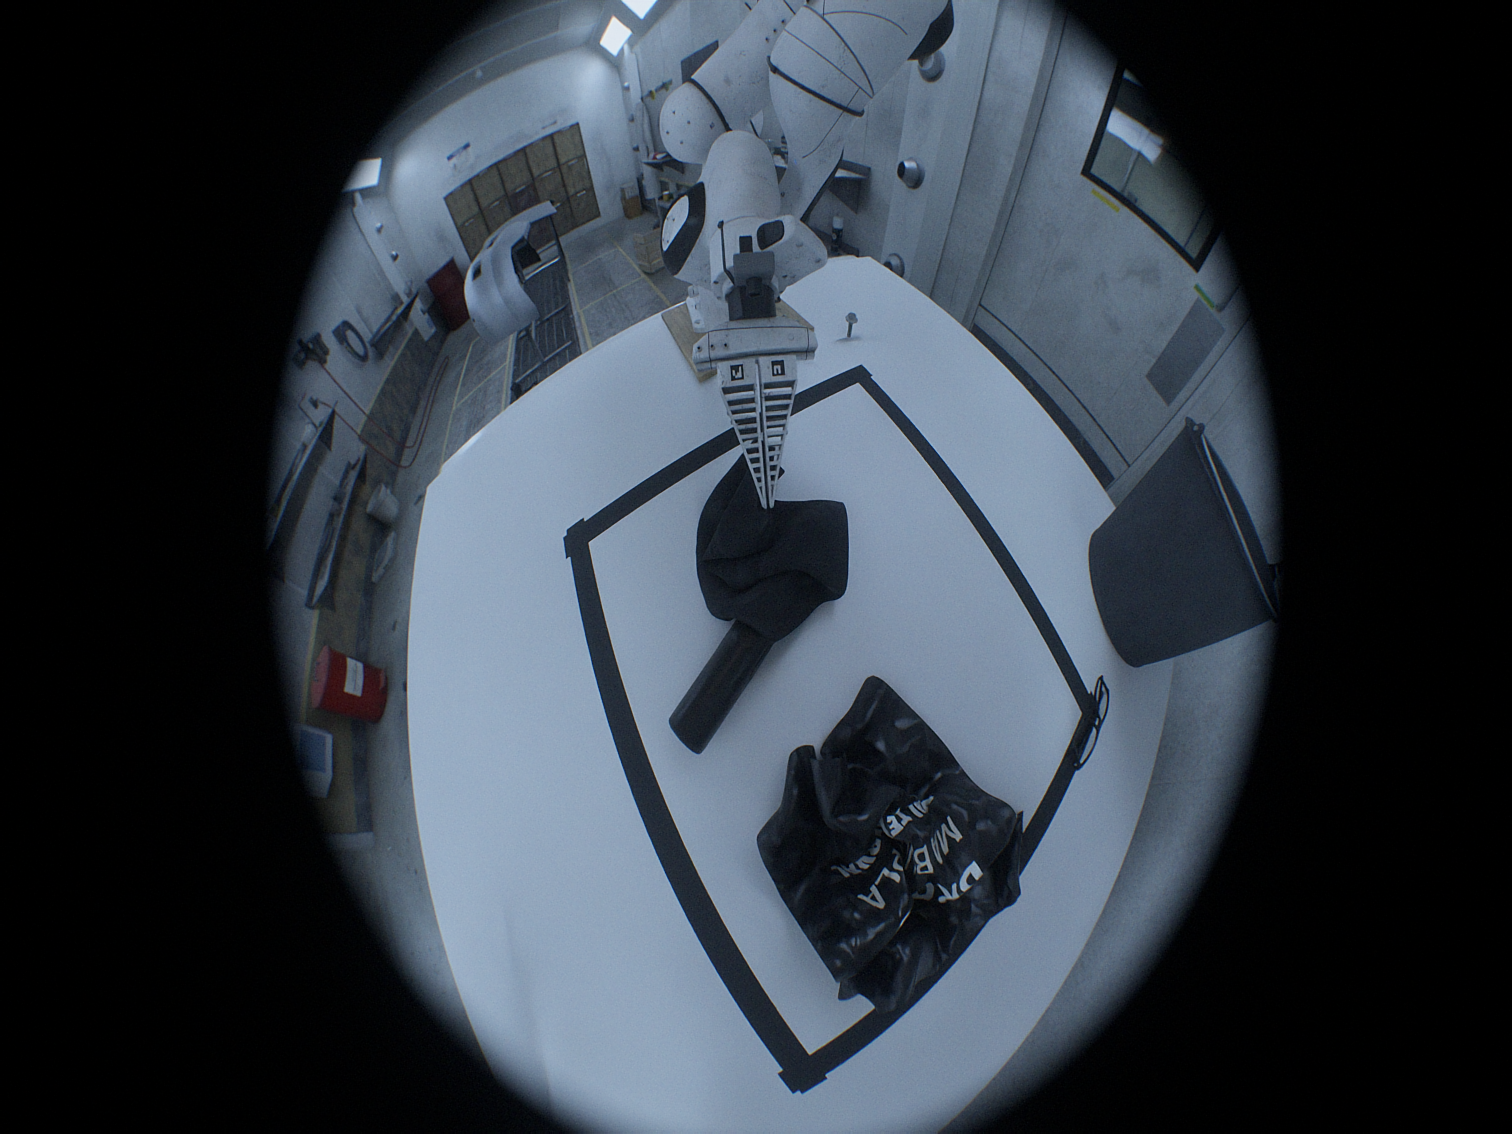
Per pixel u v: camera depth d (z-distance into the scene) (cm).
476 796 22.6
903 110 78.5
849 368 54.3
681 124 24.6
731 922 21.0
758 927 20.9
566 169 290.7
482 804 22.4
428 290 229.2
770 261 20.9
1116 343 64.6
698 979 17.8
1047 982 12.6
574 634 33.2
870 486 42.8
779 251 22.8
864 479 43.3
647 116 234.3
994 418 51.0
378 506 115.3
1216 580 12.5
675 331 57.9
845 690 31.5
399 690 84.2
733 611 30.6
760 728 29.9
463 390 195.6
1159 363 50.3
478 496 42.4
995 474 44.7
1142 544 24.9
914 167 80.9
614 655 32.4
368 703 66.7
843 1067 12.6
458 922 14.1
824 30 11.7
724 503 39.3
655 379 53.0
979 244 90.1
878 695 29.1
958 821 20.9
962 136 65.7
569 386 54.0
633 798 26.0
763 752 28.8
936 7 10.2
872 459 44.9
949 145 69.6
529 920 17.5
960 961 17.2
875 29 10.9
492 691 28.8
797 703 31.0
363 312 103.9
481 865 18.9
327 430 67.6
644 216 382.9
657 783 26.9
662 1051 13.0
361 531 102.4
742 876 23.3
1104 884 16.2
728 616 30.8
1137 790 20.5
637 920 20.2
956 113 59.4
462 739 25.3
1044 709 28.7
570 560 37.4
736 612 30.3
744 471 42.8
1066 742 26.3
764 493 30.9
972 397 53.2
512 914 17.3
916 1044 13.0
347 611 77.3
